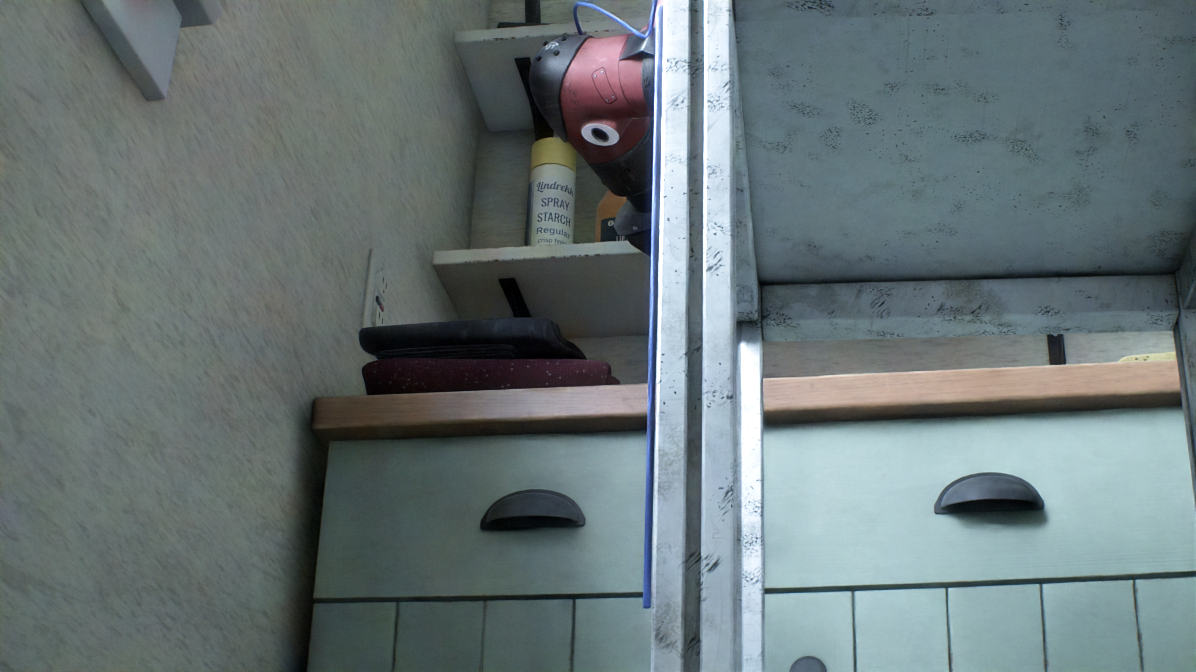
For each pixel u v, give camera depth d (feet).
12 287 3.789
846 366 7.617
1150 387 5.238
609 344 7.854
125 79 4.436
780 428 5.465
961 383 5.346
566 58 5.577
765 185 4.219
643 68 5.367
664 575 2.791
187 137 4.845
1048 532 5.165
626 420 5.509
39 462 3.877
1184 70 3.727
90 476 4.136
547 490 5.484
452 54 8.034
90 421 4.153
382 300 6.634
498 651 5.266
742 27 3.655
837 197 4.258
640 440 5.522
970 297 4.565
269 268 5.478
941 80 3.802
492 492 5.518
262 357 5.378
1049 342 7.499
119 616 4.249
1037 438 5.311
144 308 4.506
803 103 3.901
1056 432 5.310
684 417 2.919
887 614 5.128
